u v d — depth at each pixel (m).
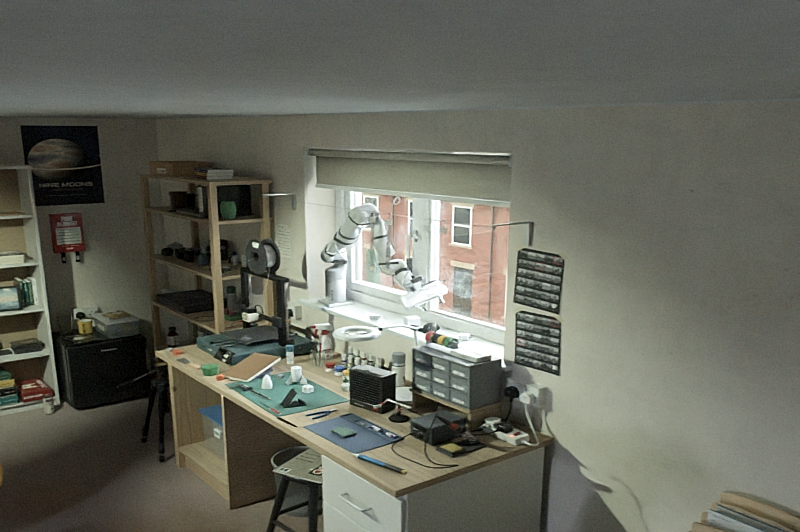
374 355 3.345
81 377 4.390
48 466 3.723
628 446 2.348
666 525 2.286
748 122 1.897
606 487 2.442
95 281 4.815
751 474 2.045
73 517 3.232
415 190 3.020
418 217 3.214
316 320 3.684
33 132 4.417
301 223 3.646
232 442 3.237
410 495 2.236
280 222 3.802
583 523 2.545
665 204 2.113
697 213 2.043
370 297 3.586
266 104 2.342
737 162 1.935
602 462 2.438
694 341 2.112
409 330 3.147
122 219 4.834
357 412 2.794
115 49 0.797
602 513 2.473
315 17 0.571
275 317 3.390
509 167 2.610
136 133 4.773
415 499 2.252
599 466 2.451
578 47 0.765
